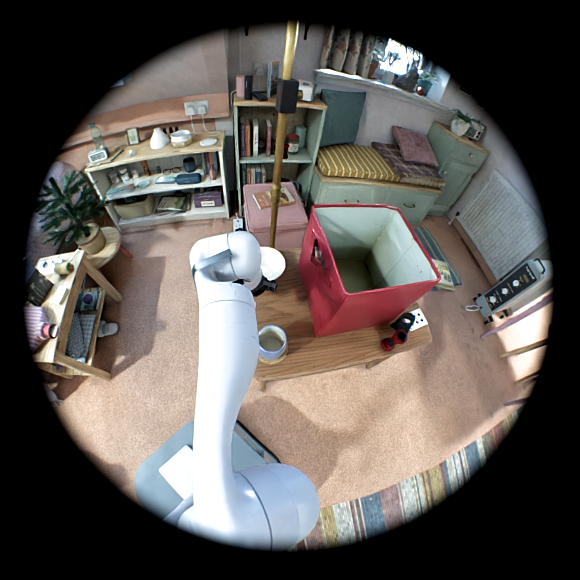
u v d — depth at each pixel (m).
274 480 0.162
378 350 0.668
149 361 1.033
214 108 1.144
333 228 0.651
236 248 0.289
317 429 0.963
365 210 0.609
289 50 0.378
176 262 1.369
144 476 0.543
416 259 0.560
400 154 1.496
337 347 0.662
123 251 1.259
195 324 1.174
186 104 1.070
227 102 1.129
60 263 0.711
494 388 1.108
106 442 0.775
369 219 0.645
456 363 1.194
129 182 1.305
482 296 1.305
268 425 0.954
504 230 1.333
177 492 0.530
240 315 0.241
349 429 0.971
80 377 0.909
